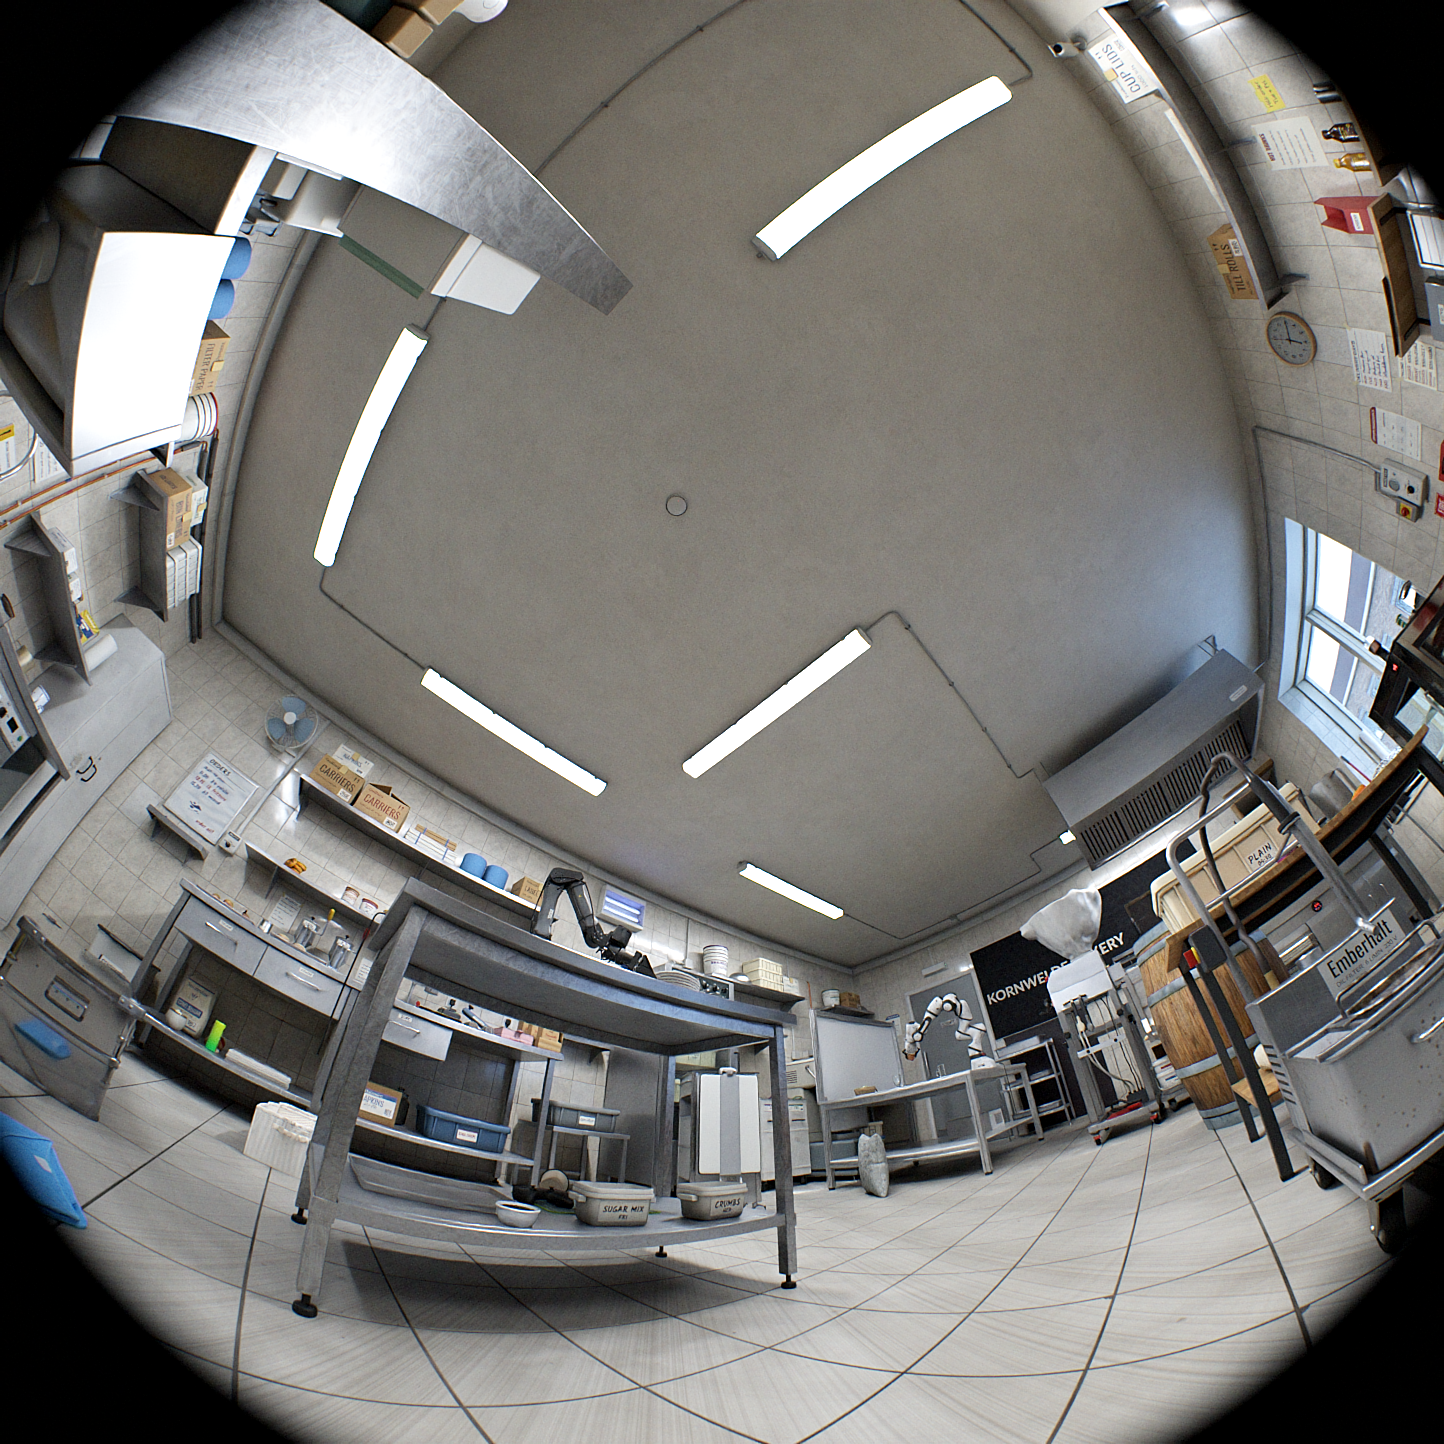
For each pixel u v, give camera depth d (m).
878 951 5.517
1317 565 1.651
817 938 5.102
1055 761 3.263
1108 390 1.588
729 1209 0.789
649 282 1.430
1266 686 2.630
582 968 0.950
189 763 1.673
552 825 3.617
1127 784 2.510
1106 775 2.675
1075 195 0.986
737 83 0.828
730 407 1.795
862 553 2.237
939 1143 2.280
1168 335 1.322
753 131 0.991
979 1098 3.504
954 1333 0.289
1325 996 0.310
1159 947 1.305
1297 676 2.306
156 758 1.479
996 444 1.847
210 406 1.006
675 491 2.034
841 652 2.512
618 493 2.028
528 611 2.403
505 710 2.842
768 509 2.098
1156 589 2.279
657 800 3.401
